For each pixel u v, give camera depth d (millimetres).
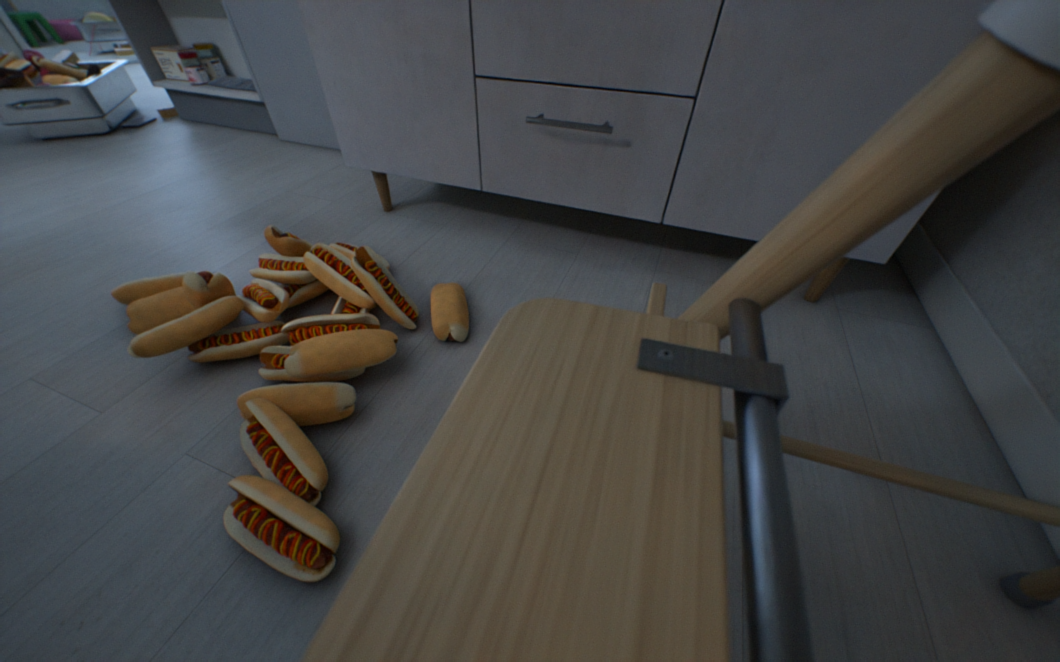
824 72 565
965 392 661
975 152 132
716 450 148
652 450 149
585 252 970
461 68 745
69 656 400
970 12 483
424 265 922
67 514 502
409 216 1099
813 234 175
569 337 196
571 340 195
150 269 900
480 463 147
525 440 154
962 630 423
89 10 3573
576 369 180
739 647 411
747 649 410
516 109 756
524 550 125
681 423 157
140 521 497
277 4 1207
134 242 984
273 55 1324
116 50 2834
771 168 663
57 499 516
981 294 701
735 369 174
